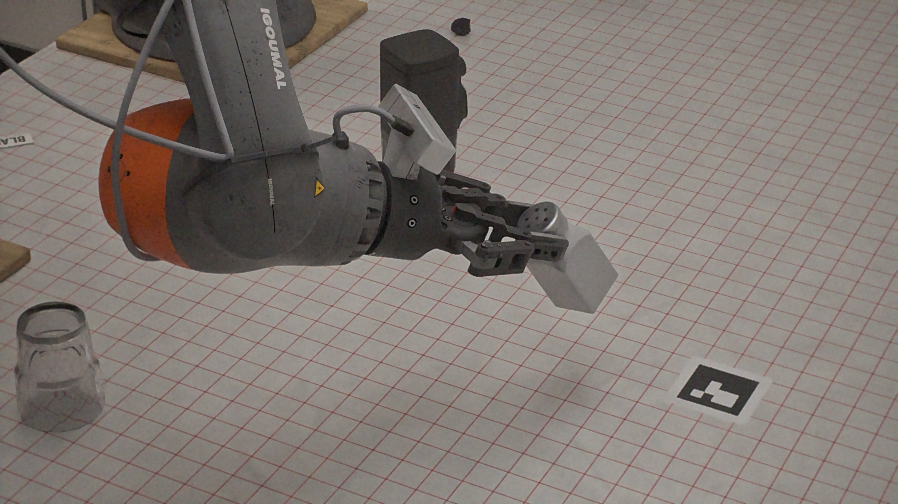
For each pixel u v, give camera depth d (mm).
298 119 1304
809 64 2125
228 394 1565
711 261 1757
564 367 1606
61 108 2006
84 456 1491
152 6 1284
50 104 2013
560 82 2076
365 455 1497
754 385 1587
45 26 3584
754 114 2017
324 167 1360
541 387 1580
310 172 1310
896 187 1884
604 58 2131
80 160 1908
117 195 1305
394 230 1408
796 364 1615
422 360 1612
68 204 1831
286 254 1362
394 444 1510
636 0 2271
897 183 1891
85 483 1462
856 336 1653
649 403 1563
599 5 2257
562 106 2026
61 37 2127
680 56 2138
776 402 1567
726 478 1479
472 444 1511
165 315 1666
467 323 1662
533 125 1988
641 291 1711
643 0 2271
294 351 1621
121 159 1334
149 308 1675
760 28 2207
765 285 1723
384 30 2187
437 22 2208
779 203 1853
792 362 1617
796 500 1456
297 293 1700
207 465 1483
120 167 1333
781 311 1686
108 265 1736
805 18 2233
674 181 1888
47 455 1491
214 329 1648
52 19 3565
